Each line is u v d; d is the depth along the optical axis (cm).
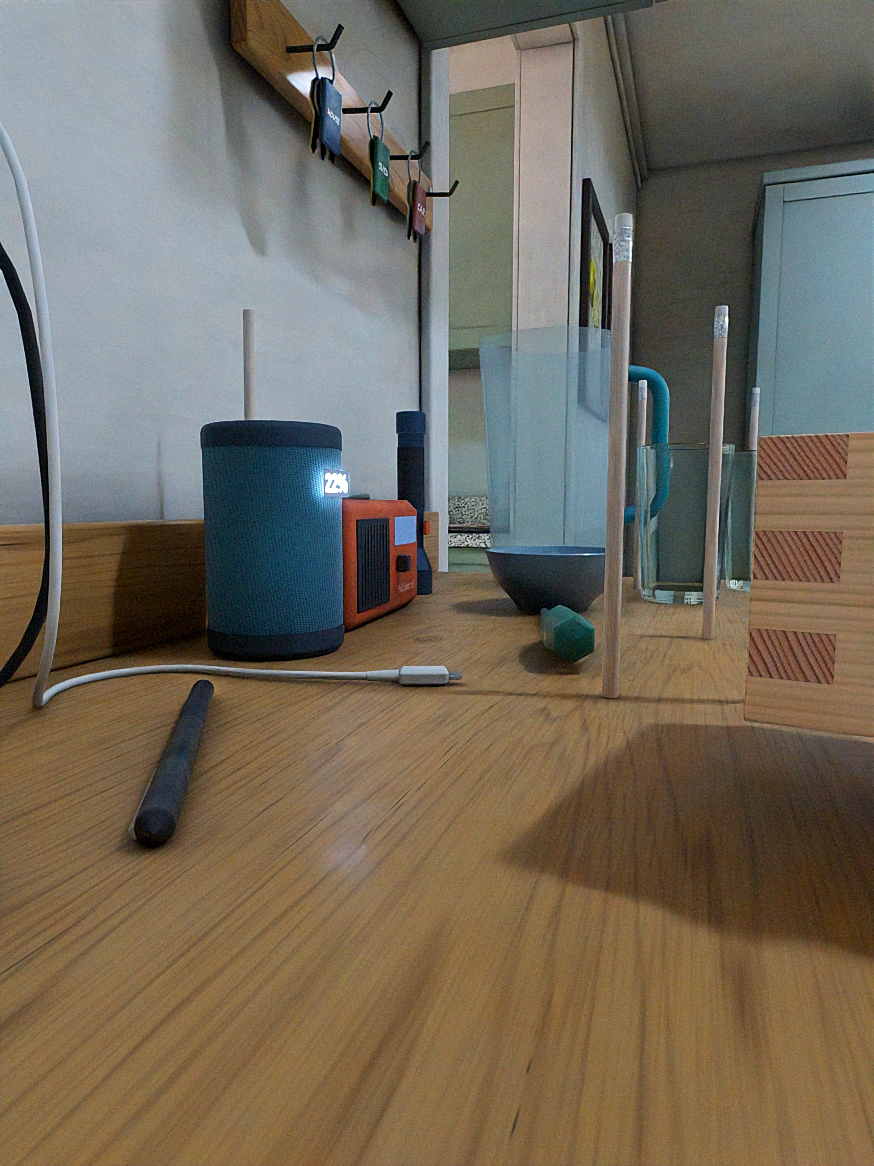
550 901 15.5
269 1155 9.5
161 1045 11.4
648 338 348.6
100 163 41.4
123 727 27.5
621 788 21.7
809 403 276.3
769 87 272.2
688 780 22.3
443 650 41.9
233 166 52.9
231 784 22.0
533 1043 11.5
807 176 267.5
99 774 22.8
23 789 21.6
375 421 77.7
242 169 54.0
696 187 335.4
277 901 15.5
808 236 270.6
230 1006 12.3
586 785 21.9
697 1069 10.9
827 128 301.9
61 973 13.2
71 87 39.3
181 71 47.4
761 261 277.6
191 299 49.2
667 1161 9.4
